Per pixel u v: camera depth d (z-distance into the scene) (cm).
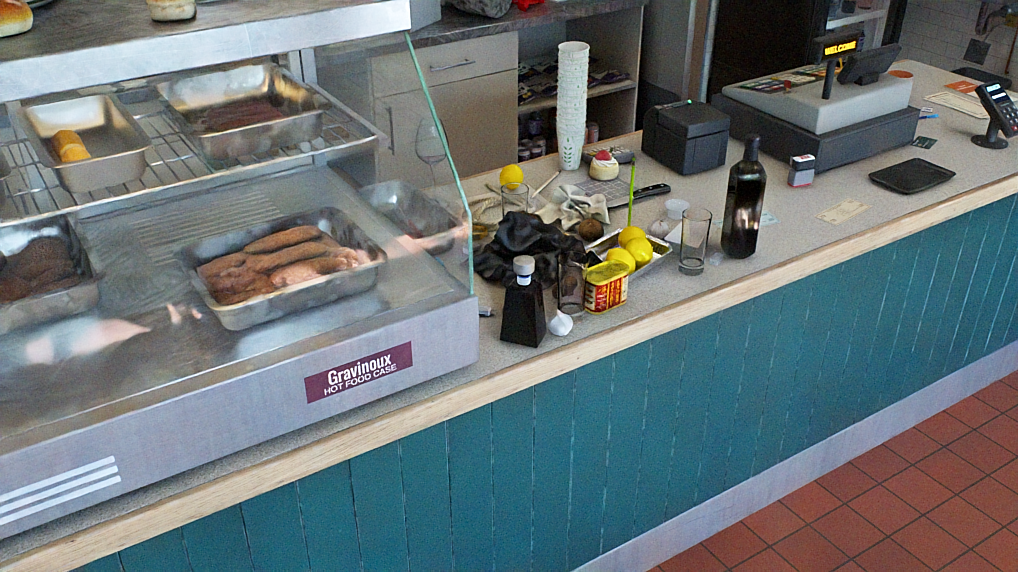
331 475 174.5
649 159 261.1
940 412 308.0
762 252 216.4
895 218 230.8
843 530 264.1
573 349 184.6
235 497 155.2
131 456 144.6
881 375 275.1
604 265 195.7
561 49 237.5
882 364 272.4
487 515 204.8
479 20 377.7
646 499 236.5
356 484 179.1
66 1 154.8
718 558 255.6
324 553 182.8
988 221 268.3
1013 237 281.2
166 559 162.4
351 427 164.6
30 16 139.4
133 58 137.8
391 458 181.0
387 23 157.3
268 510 170.0
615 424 215.2
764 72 501.6
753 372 237.0
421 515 193.1
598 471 219.9
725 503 258.5
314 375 156.8
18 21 137.3
